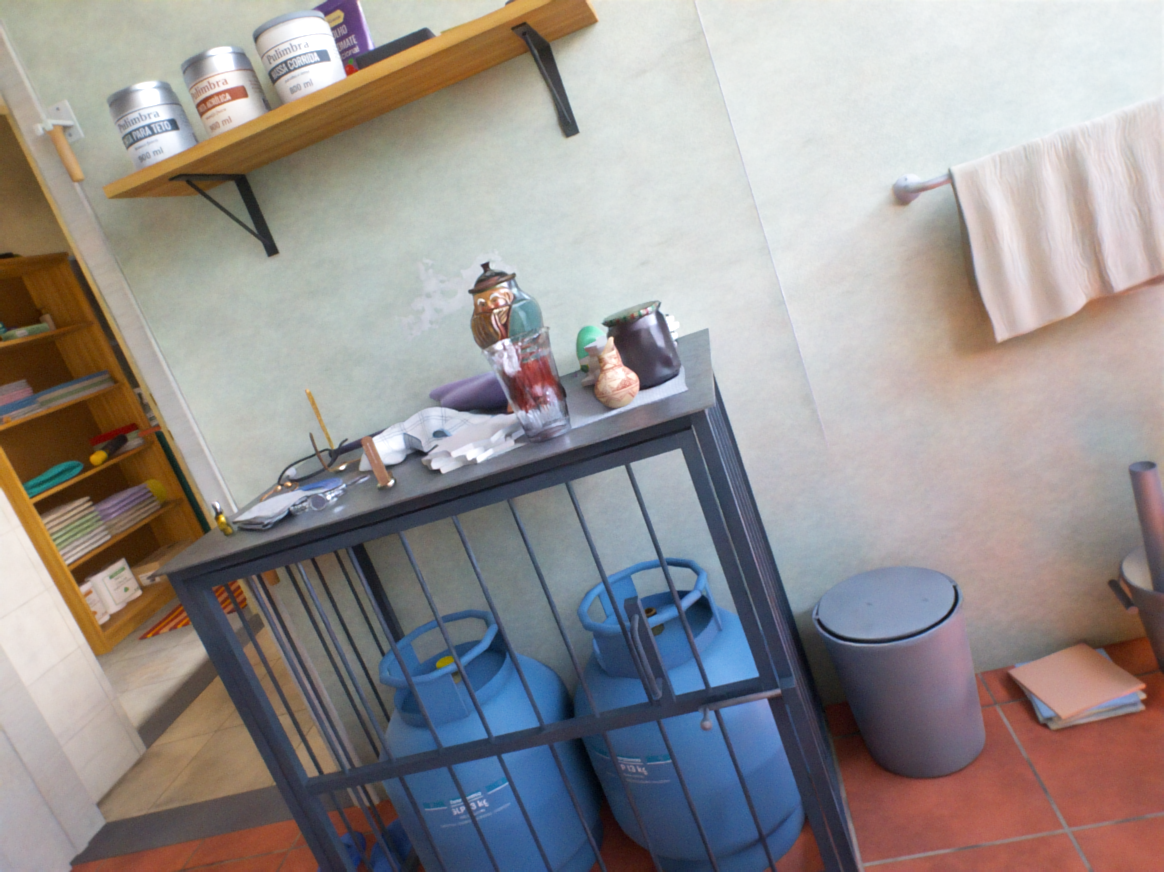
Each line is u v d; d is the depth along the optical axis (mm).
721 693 1096
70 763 2164
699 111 1346
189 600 1174
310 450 1628
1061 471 1433
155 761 2462
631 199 1402
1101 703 1347
